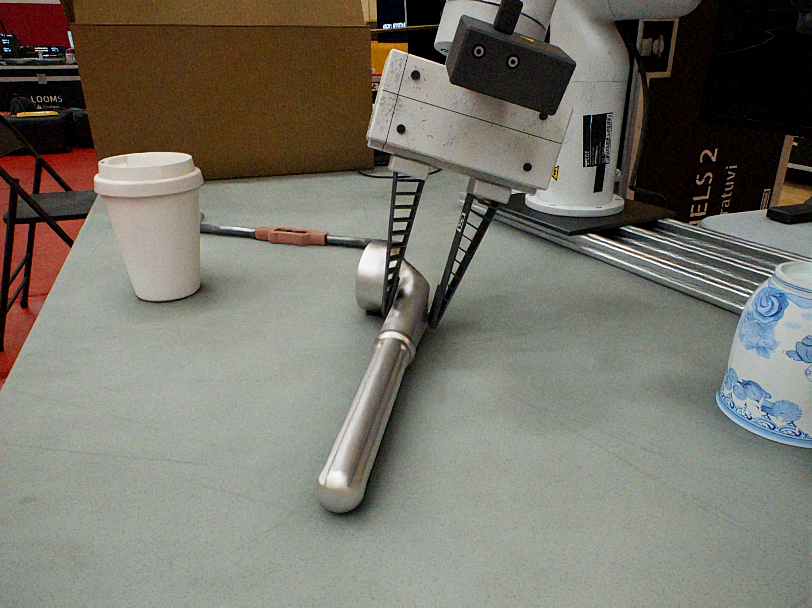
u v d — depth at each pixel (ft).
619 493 1.062
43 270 9.049
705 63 4.417
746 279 1.944
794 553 0.937
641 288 1.946
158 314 1.761
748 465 1.132
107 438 1.209
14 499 1.048
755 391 1.209
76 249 2.313
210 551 0.941
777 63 2.961
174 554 0.935
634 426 1.247
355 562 0.921
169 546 0.950
